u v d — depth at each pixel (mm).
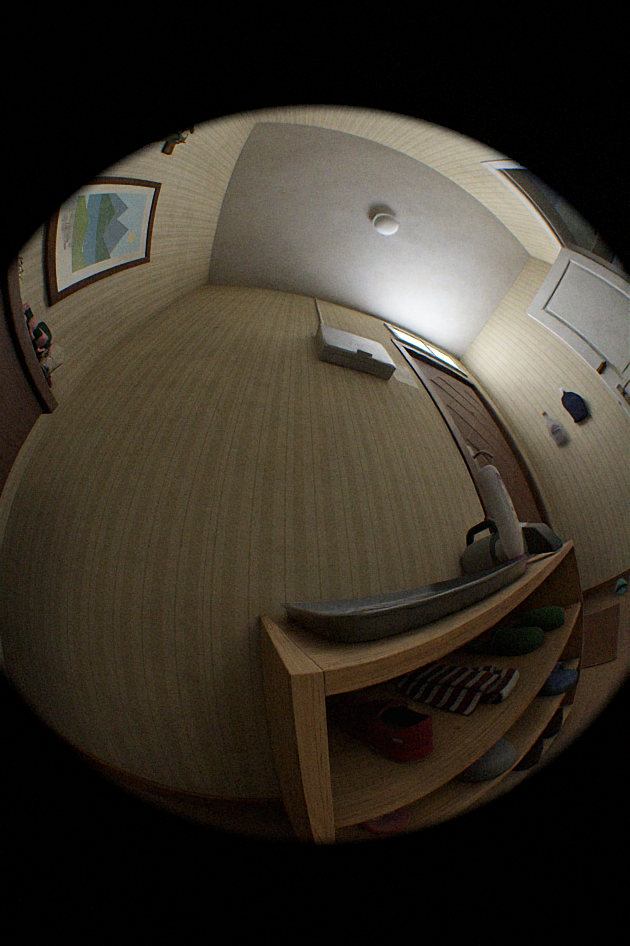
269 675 147
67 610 158
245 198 576
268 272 1239
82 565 225
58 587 169
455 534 537
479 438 1003
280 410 581
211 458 443
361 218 806
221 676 230
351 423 640
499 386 1490
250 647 277
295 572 374
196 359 611
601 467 545
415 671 241
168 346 617
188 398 511
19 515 160
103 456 348
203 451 445
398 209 672
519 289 910
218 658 248
